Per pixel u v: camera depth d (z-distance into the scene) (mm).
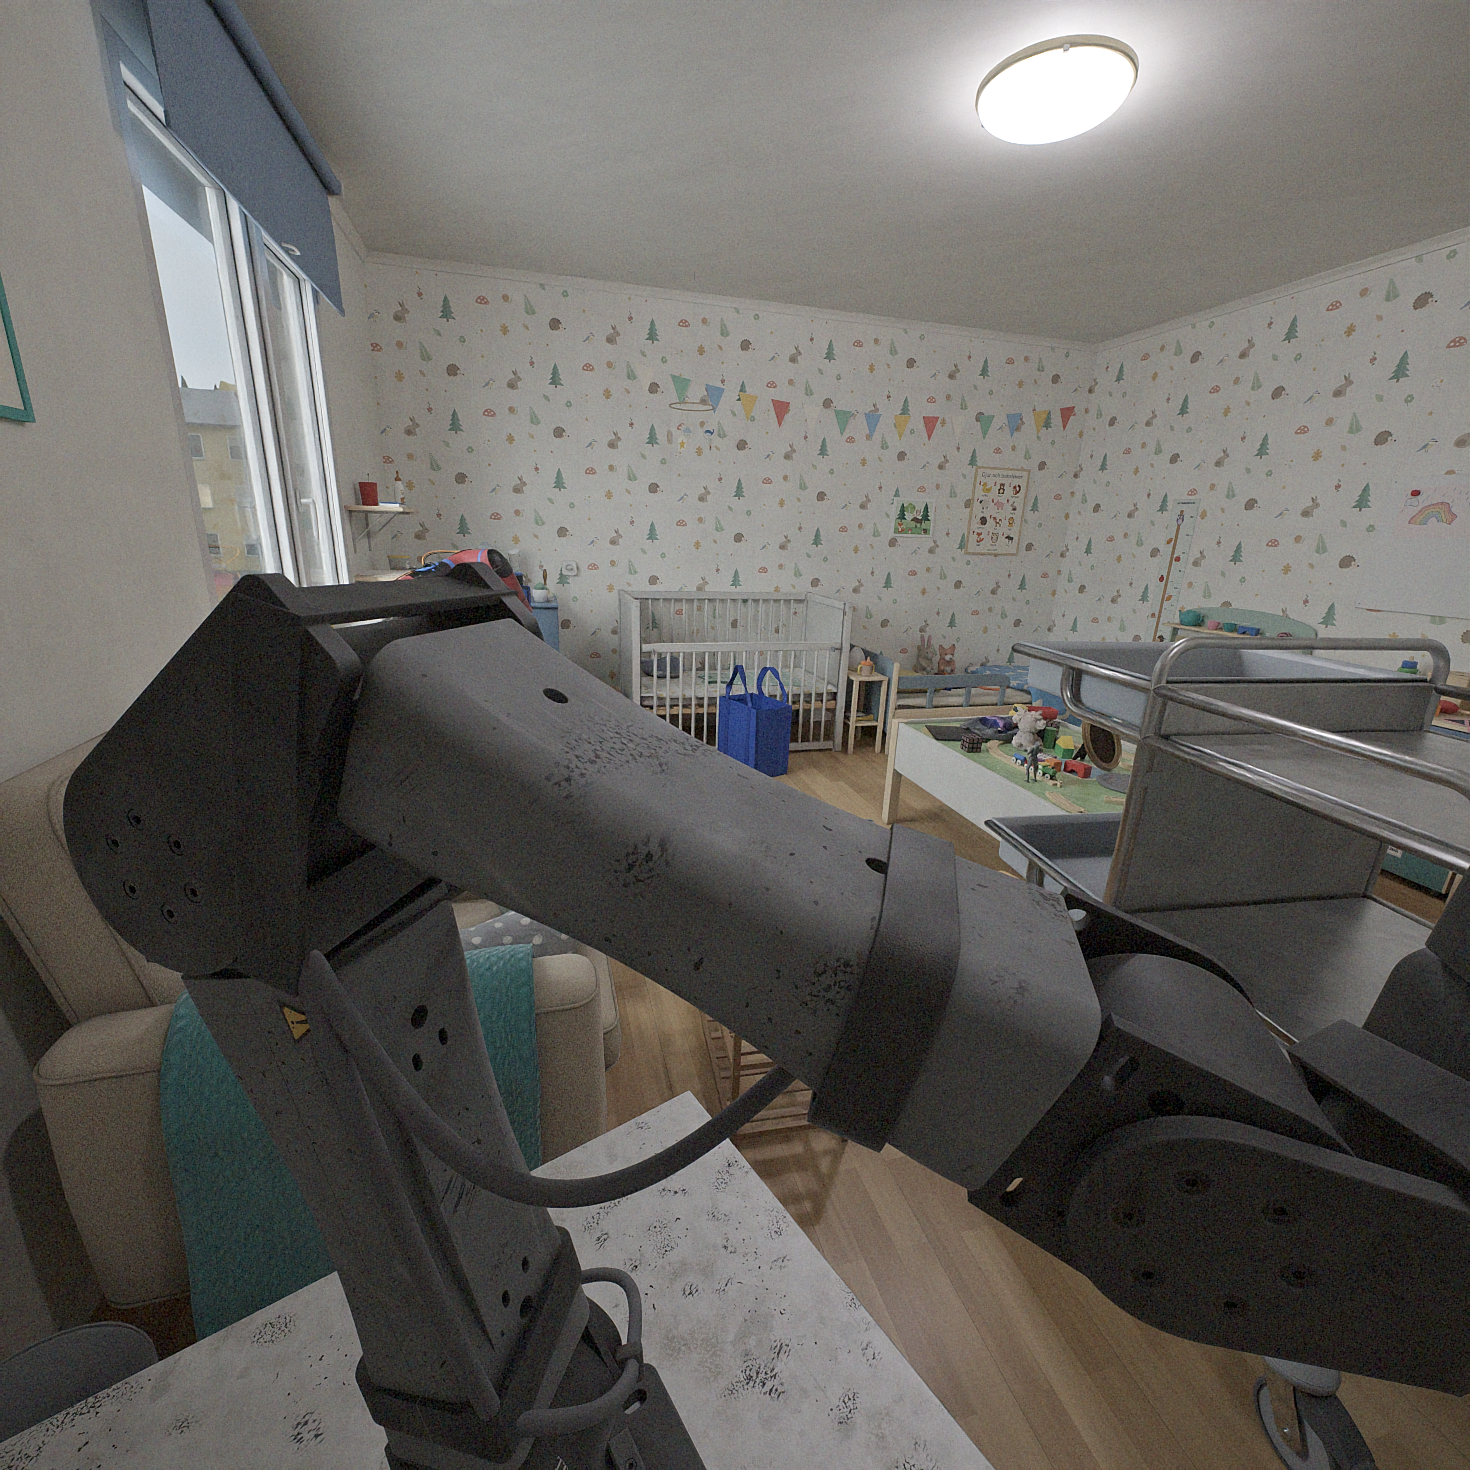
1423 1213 112
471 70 1949
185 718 160
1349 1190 114
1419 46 1729
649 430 3894
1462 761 1106
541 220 2901
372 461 3351
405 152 2399
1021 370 4373
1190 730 1211
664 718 4421
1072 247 2984
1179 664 1647
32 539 1059
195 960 184
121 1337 853
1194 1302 128
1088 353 4459
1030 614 4924
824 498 4277
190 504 1552
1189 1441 990
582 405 3766
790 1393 379
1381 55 1765
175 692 158
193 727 160
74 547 1154
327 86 2045
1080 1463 963
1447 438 2786
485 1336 225
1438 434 2813
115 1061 847
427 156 2421
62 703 1108
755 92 2003
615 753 162
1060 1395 1038
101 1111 848
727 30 1757
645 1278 434
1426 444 2852
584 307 3633
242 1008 193
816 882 144
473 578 206
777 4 1665
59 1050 852
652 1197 487
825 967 137
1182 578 3958
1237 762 1065
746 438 4047
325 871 193
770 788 179
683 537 4118
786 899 139
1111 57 1756
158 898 181
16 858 837
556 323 3620
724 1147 528
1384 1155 147
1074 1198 130
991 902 159
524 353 3621
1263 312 3457
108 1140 860
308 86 2048
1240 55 1782
